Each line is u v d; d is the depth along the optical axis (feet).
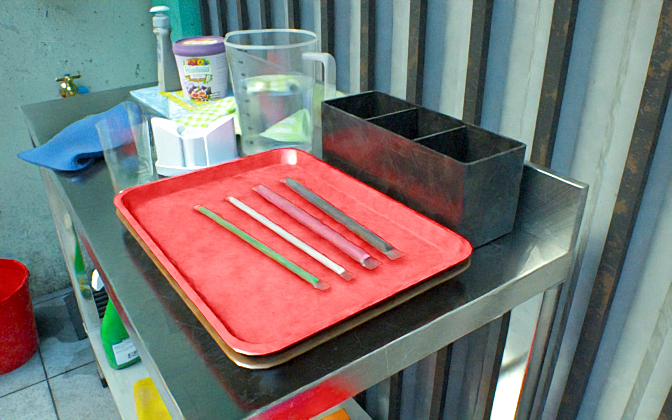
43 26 5.069
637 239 2.010
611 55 1.935
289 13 3.485
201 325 1.625
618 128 1.899
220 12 4.377
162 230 2.017
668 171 1.870
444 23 2.578
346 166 2.361
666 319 1.971
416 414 3.802
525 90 2.300
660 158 1.852
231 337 1.402
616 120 1.897
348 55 3.299
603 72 1.980
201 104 3.575
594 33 1.962
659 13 1.667
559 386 2.473
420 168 1.947
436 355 3.243
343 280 1.716
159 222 2.072
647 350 2.126
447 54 2.622
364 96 2.524
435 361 3.269
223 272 1.768
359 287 1.682
